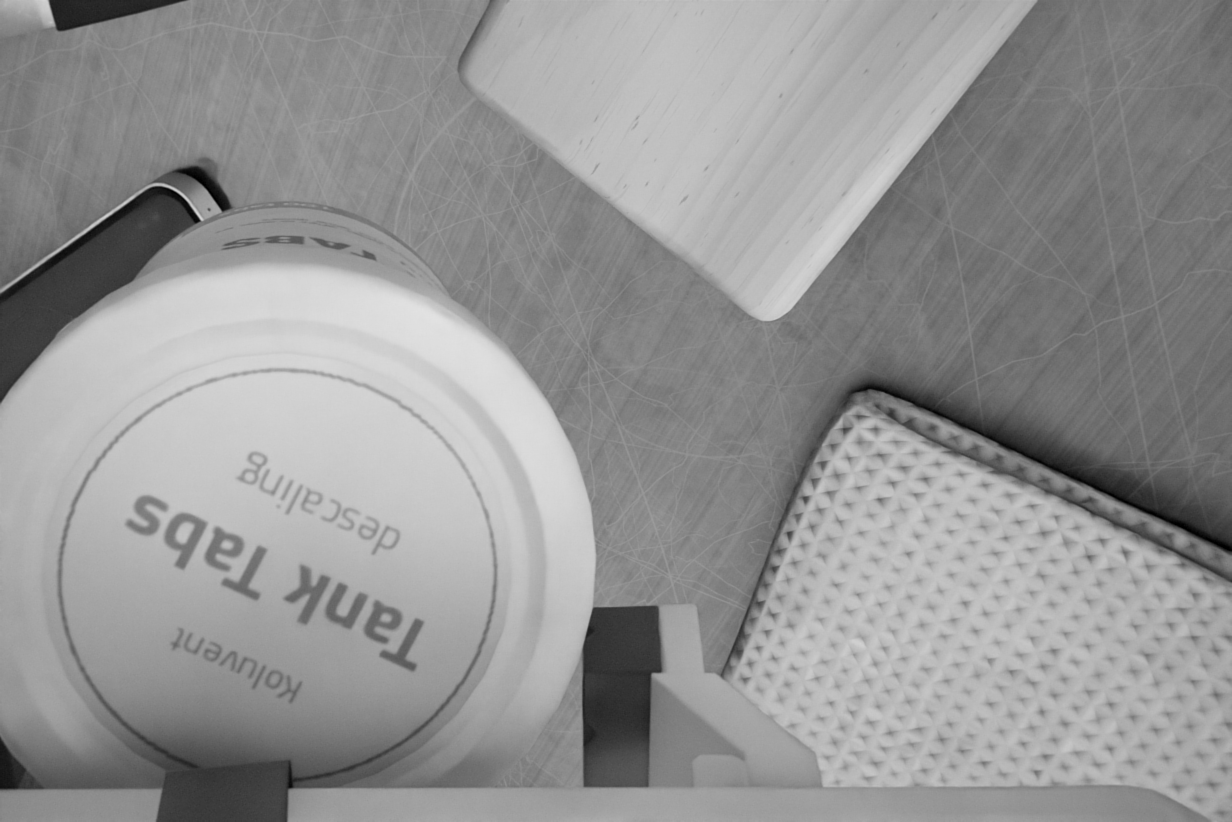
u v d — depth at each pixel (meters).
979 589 0.400
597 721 0.202
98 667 0.187
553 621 0.194
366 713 0.193
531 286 0.431
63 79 0.468
